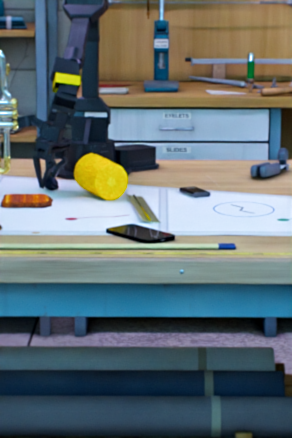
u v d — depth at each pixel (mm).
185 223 2750
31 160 3568
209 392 3279
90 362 3430
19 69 5126
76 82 3095
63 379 3294
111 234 2641
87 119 3325
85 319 4754
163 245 2517
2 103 2629
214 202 2981
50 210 2882
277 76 5106
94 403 3151
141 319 4988
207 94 4652
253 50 5086
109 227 2707
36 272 2431
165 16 5062
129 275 2432
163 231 2671
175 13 5060
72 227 2706
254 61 4694
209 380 3291
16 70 5126
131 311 2527
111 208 2907
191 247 2509
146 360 3432
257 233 2653
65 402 3153
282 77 5106
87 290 2519
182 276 2432
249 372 3318
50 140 3093
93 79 3320
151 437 3179
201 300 2522
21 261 2428
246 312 2527
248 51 5087
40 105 4603
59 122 3091
